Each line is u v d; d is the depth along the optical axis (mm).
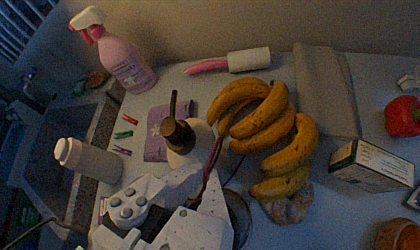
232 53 332
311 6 268
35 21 325
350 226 173
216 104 272
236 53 329
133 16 331
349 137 230
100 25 254
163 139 320
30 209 1120
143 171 310
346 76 277
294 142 188
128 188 69
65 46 402
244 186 252
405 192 155
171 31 372
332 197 203
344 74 281
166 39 395
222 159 226
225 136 301
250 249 204
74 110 577
